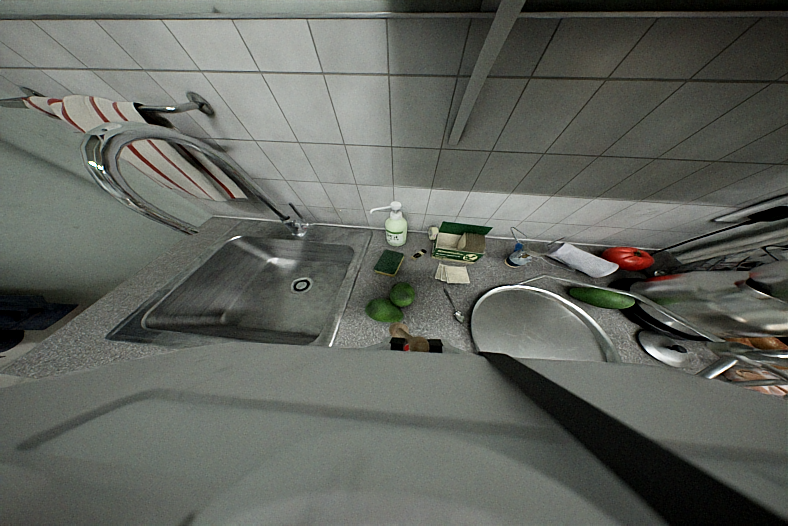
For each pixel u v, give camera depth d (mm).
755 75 188
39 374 310
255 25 192
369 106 253
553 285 435
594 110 230
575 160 295
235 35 201
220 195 393
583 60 191
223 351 64
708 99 209
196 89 255
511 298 408
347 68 217
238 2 183
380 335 356
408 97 238
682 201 349
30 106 251
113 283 574
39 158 437
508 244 527
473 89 195
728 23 161
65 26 209
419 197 417
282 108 267
